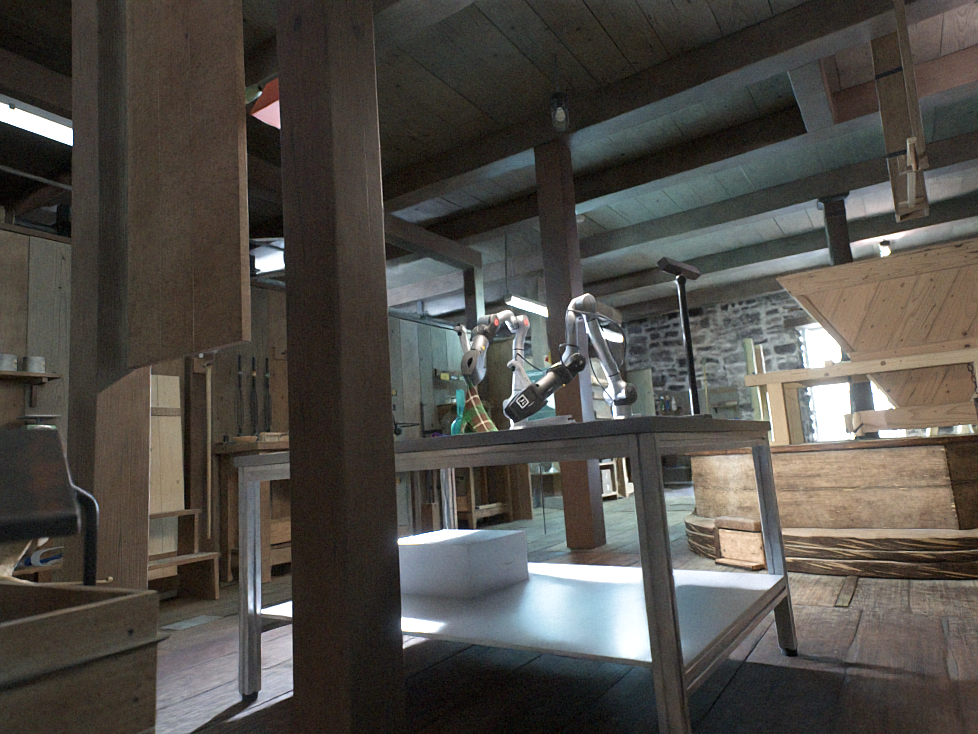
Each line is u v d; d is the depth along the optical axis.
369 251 1.398
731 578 1.971
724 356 11.365
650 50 4.189
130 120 1.805
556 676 1.898
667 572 1.214
